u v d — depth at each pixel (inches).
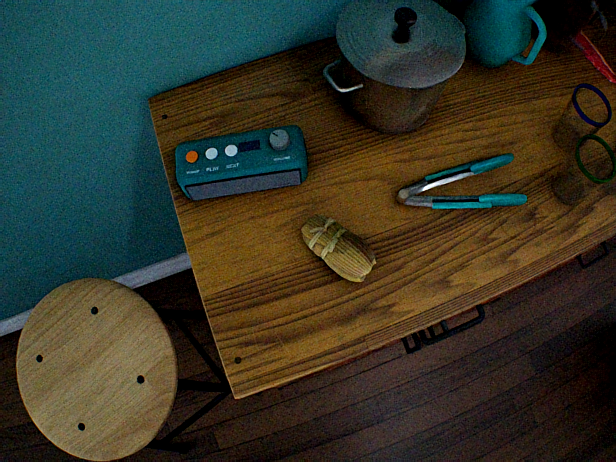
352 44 23.83
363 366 57.88
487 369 57.14
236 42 29.08
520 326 58.74
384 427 55.33
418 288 25.97
